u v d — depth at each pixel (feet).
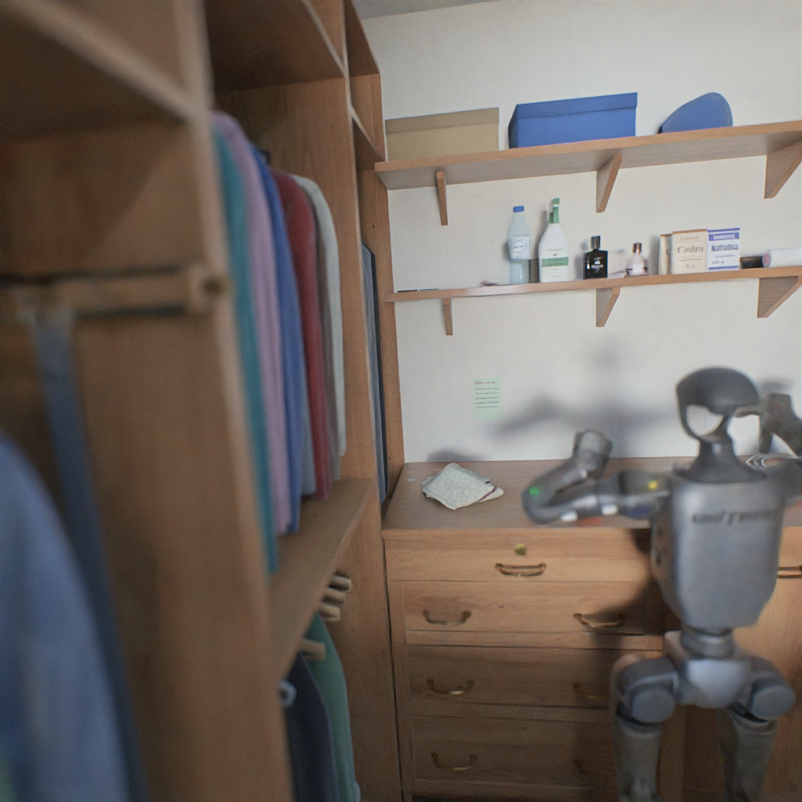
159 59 1.573
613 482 3.300
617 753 3.812
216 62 3.435
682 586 3.191
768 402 4.024
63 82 1.290
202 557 1.877
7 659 1.173
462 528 4.415
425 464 6.187
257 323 2.524
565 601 4.507
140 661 1.996
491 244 5.730
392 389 6.102
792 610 4.277
